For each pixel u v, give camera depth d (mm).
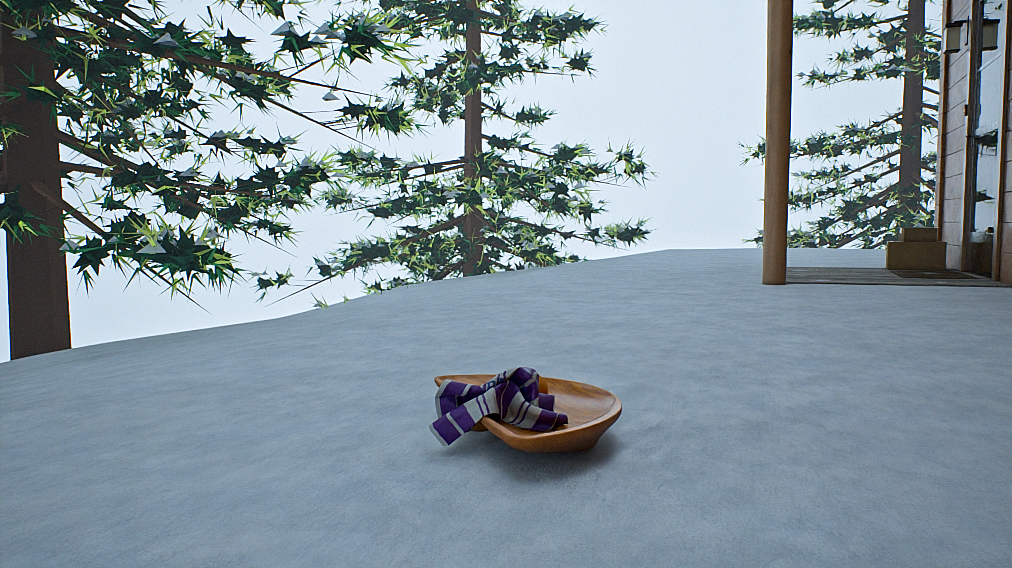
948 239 6404
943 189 6654
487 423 1280
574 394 1561
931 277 5166
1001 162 4814
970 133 5716
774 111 4791
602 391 1510
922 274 5444
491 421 1274
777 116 4787
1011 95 4690
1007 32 4748
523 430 1339
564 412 1497
